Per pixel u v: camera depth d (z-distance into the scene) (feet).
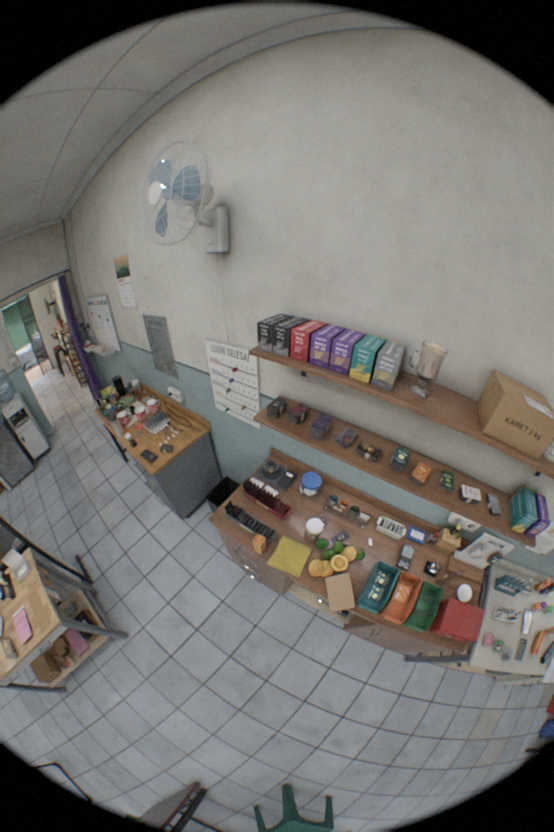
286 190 1.818
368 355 1.963
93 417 9.803
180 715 2.171
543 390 1.374
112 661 2.842
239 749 1.624
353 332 2.273
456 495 2.214
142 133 1.690
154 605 4.272
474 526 2.554
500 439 1.495
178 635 3.789
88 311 7.301
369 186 1.404
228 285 3.050
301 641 3.860
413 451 2.773
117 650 3.118
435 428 2.448
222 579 5.013
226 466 6.350
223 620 4.214
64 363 15.819
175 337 4.505
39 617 1.680
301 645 3.784
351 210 1.663
